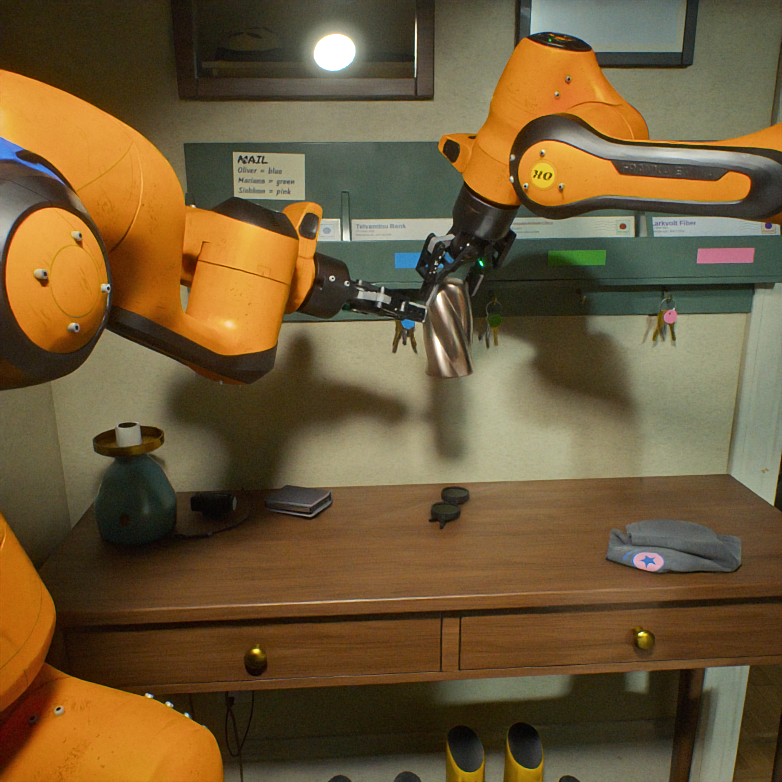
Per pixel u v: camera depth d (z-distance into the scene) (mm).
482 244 926
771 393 1398
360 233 1261
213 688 1048
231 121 1220
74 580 1053
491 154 812
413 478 1418
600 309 1337
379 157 1240
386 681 1063
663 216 1298
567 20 1196
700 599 1032
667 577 1047
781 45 1241
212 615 989
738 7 1221
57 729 444
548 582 1037
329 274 850
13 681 387
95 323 361
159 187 493
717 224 1296
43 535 1273
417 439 1397
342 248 1213
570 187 691
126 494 1139
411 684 1548
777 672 2082
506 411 1392
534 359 1368
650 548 1088
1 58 1159
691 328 1370
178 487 1393
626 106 756
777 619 1074
